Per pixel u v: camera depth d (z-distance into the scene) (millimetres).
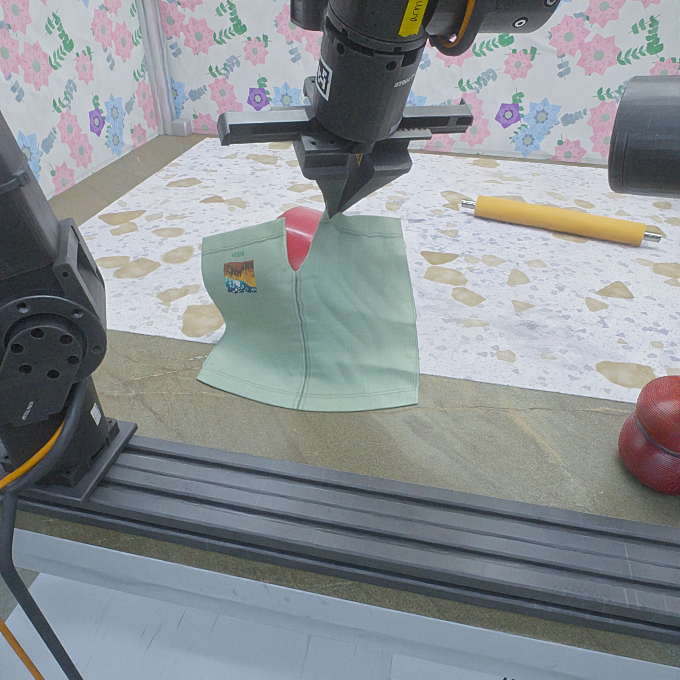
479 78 942
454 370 500
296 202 815
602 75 900
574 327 559
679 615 290
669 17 836
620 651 303
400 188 866
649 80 285
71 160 854
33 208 266
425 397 472
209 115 1078
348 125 325
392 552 318
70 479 341
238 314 517
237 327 529
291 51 980
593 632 311
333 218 427
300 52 977
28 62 742
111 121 938
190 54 1019
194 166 939
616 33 863
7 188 248
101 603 853
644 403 377
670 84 277
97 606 849
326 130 353
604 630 310
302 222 476
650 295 612
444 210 798
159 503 343
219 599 380
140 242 703
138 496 347
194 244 700
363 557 317
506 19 287
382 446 426
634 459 387
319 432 437
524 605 313
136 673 771
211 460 374
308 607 340
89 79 868
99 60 885
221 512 339
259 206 801
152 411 454
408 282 483
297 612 347
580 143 967
